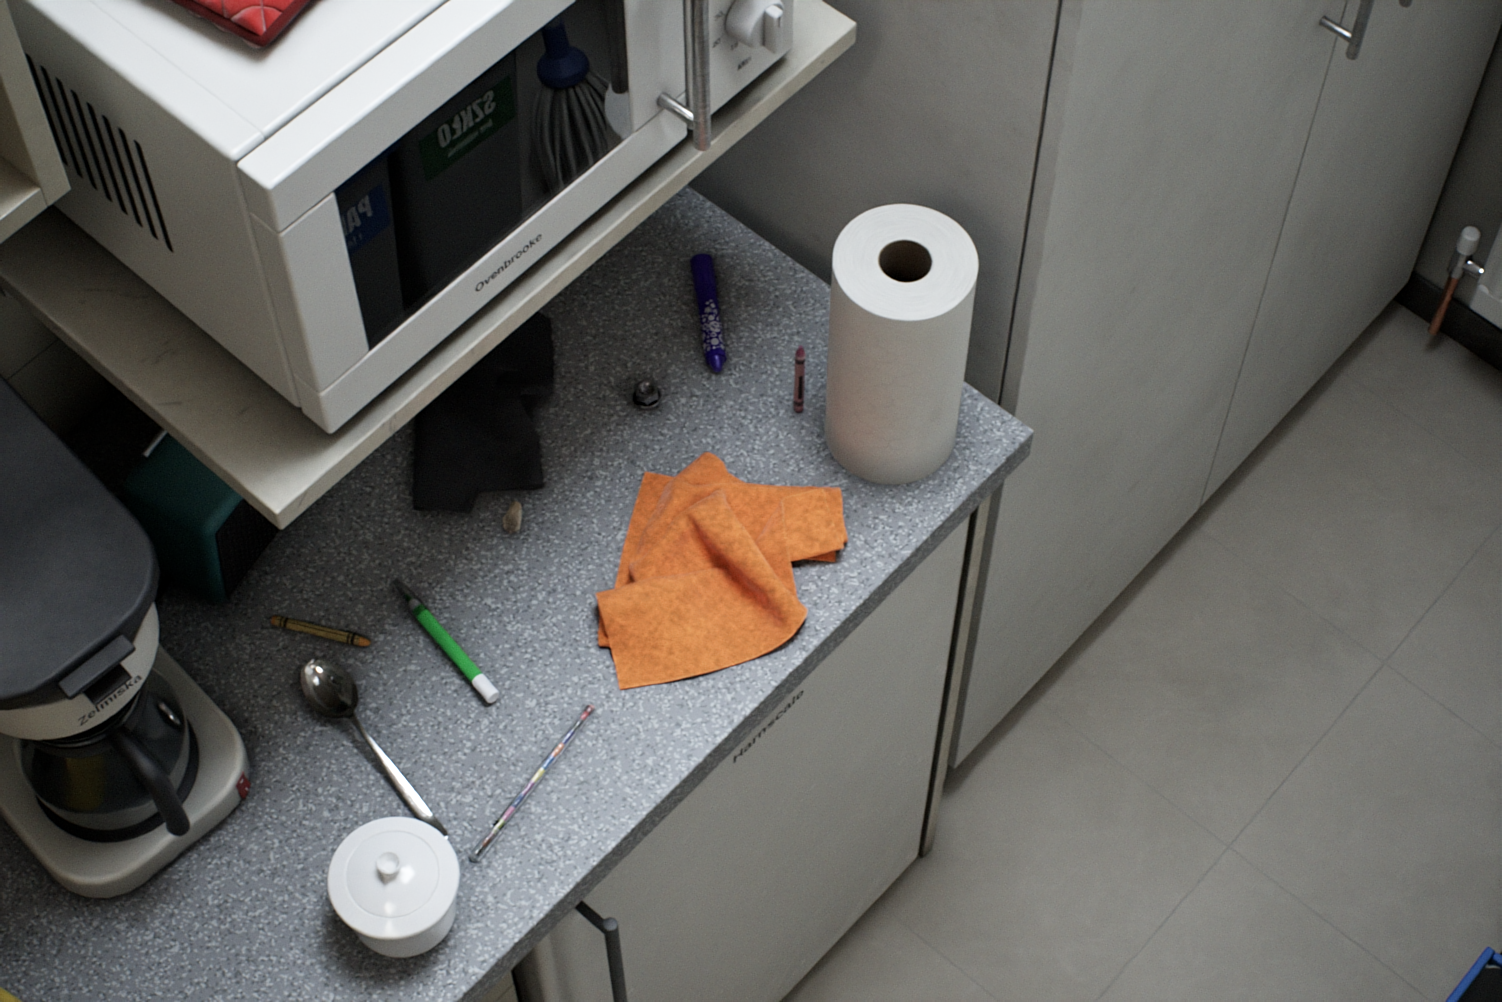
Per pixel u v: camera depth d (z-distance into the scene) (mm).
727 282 2100
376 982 1761
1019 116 1843
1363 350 3183
